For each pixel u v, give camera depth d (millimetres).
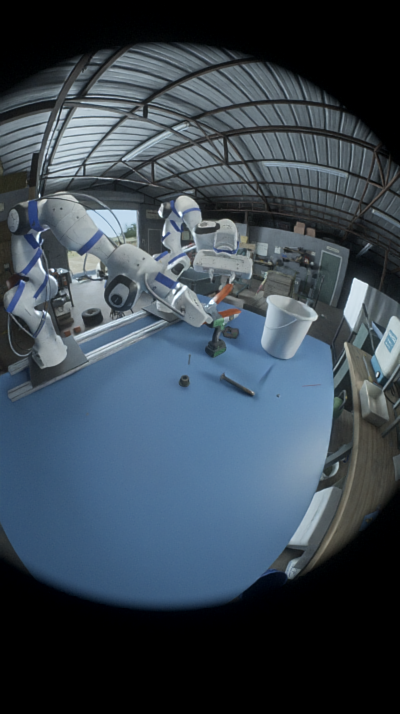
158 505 247
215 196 5619
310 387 536
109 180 4915
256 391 574
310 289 4691
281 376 627
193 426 470
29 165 1359
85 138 1404
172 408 536
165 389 613
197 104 823
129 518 206
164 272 379
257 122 1024
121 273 381
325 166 1157
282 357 716
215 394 582
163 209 762
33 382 531
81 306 3711
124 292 391
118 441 417
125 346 844
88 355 726
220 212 6849
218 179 4179
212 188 4988
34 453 312
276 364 700
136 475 325
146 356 788
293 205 3726
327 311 3707
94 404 534
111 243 451
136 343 881
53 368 619
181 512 227
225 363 734
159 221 7901
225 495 257
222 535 147
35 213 266
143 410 527
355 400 392
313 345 811
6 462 236
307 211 3651
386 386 253
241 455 359
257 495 233
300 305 730
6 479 182
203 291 3050
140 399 569
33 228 300
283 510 158
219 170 3585
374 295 799
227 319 694
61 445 369
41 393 539
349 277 5029
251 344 859
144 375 678
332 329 2693
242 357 766
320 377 572
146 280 365
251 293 4632
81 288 5157
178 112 1093
